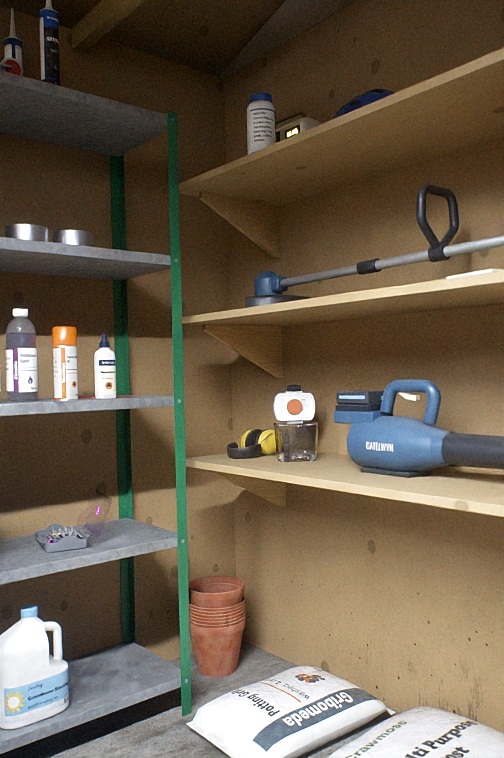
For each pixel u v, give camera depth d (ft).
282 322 7.151
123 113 6.296
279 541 7.900
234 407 8.501
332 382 7.192
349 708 6.167
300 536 7.623
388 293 4.938
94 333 7.357
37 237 5.852
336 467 6.175
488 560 5.820
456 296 5.011
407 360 6.433
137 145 7.175
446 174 6.059
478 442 5.024
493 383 5.748
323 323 7.275
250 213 7.501
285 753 5.625
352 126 5.300
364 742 5.350
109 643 7.427
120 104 6.268
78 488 7.218
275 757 5.556
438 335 6.160
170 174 6.595
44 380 6.993
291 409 6.884
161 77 7.939
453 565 6.090
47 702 5.854
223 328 7.244
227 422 8.497
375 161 6.199
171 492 7.959
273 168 6.336
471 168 5.865
